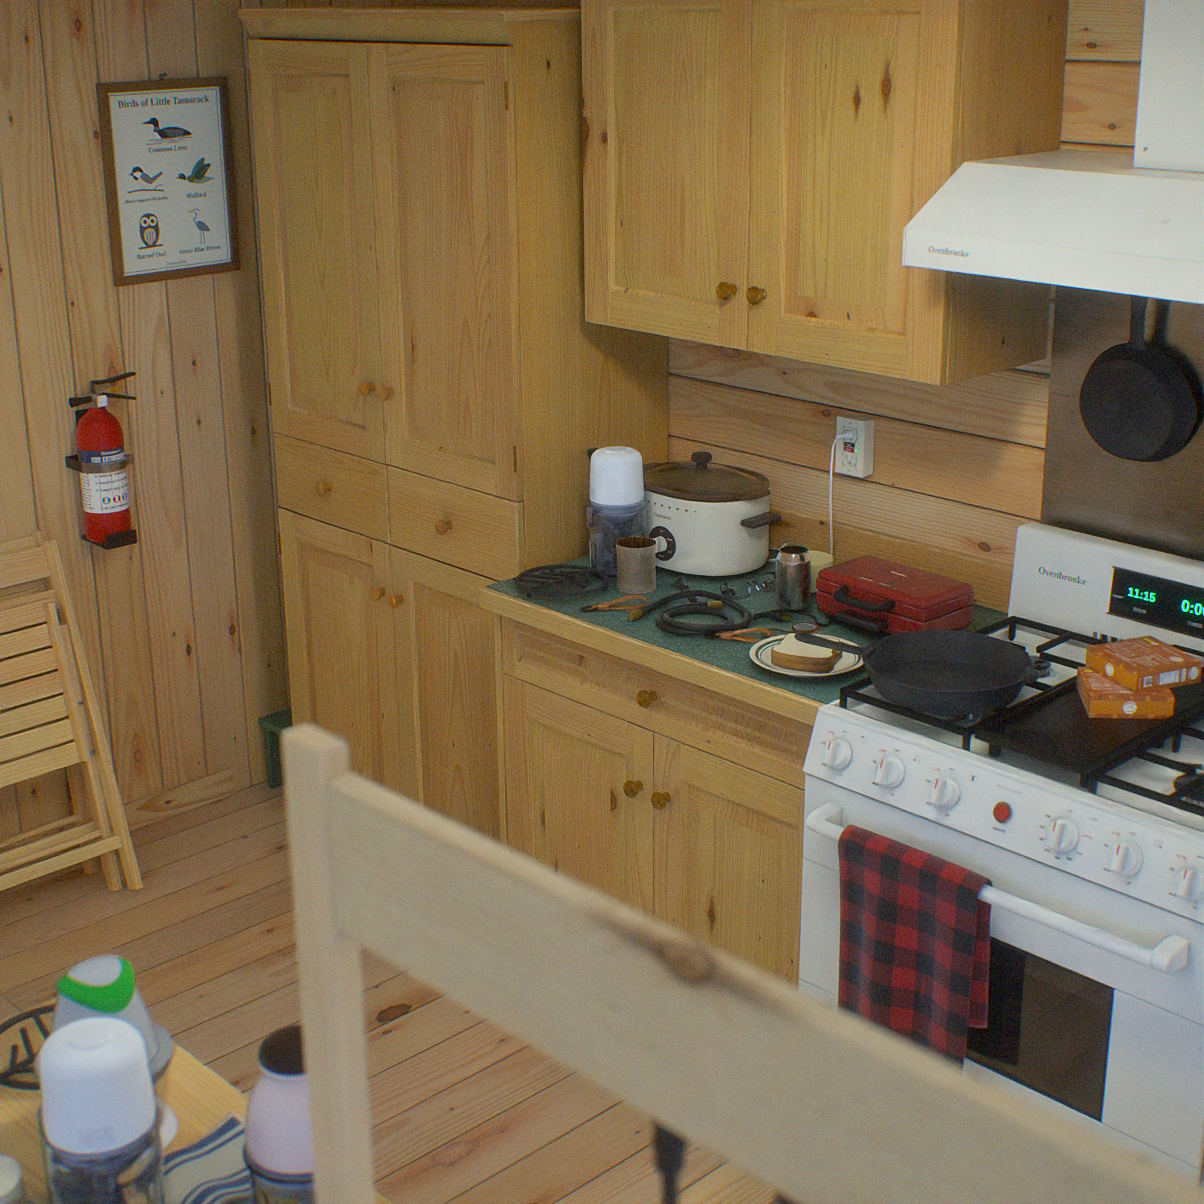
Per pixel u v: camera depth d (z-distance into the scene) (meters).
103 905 4.268
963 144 2.952
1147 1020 2.621
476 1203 3.218
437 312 3.781
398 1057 3.658
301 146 3.994
